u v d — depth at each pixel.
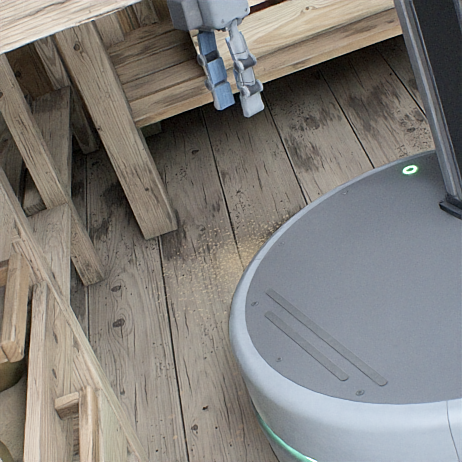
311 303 1.218
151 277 1.903
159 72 2.067
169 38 2.211
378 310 1.167
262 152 2.163
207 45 1.288
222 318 1.727
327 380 1.097
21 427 1.141
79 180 2.337
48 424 1.046
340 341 1.144
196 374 1.626
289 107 2.297
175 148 2.313
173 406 1.579
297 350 1.155
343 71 2.363
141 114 1.923
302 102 2.297
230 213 2.000
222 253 1.893
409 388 1.046
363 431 1.040
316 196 1.949
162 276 1.895
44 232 1.799
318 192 1.959
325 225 1.346
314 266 1.279
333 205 1.380
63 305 1.281
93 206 2.210
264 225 1.925
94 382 1.327
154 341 1.735
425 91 1.203
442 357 1.068
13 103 1.773
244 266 1.834
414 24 1.148
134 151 1.931
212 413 1.537
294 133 2.187
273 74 1.906
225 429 1.498
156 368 1.672
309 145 2.122
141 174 1.954
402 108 2.127
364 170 1.971
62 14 0.582
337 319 1.178
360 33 1.910
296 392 1.099
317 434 1.086
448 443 1.012
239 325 1.230
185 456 1.478
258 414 1.234
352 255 1.272
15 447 1.114
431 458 1.028
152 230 2.008
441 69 1.145
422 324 1.122
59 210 1.849
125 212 2.142
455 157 1.217
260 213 1.964
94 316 1.857
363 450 1.057
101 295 1.907
